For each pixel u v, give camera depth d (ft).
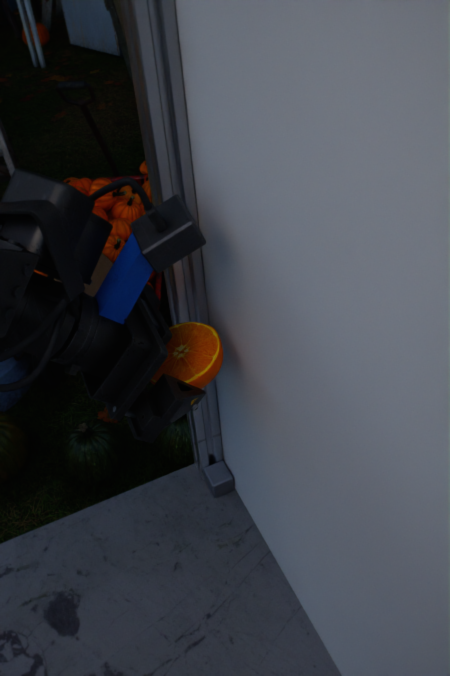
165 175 1.565
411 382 0.955
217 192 1.481
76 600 2.119
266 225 1.274
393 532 1.198
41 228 1.257
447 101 0.689
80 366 1.503
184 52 1.377
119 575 2.177
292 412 1.507
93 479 5.346
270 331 1.461
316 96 0.935
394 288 0.912
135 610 2.080
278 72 1.018
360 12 0.776
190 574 2.164
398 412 1.024
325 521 1.549
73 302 1.392
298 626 2.008
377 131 0.825
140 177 7.559
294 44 0.944
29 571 2.210
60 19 17.588
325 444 1.375
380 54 0.768
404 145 0.783
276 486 1.858
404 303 0.901
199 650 1.970
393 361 0.984
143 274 1.435
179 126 1.502
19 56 15.147
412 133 0.761
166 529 2.302
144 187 6.954
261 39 1.034
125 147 10.874
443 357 0.856
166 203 1.444
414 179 0.787
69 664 1.963
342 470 1.333
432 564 1.091
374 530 1.281
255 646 1.969
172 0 1.321
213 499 2.387
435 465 0.971
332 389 1.240
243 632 2.004
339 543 1.506
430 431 0.951
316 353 1.255
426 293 0.844
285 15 0.940
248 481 2.171
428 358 0.891
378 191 0.868
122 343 1.511
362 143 0.866
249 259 1.431
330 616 1.786
